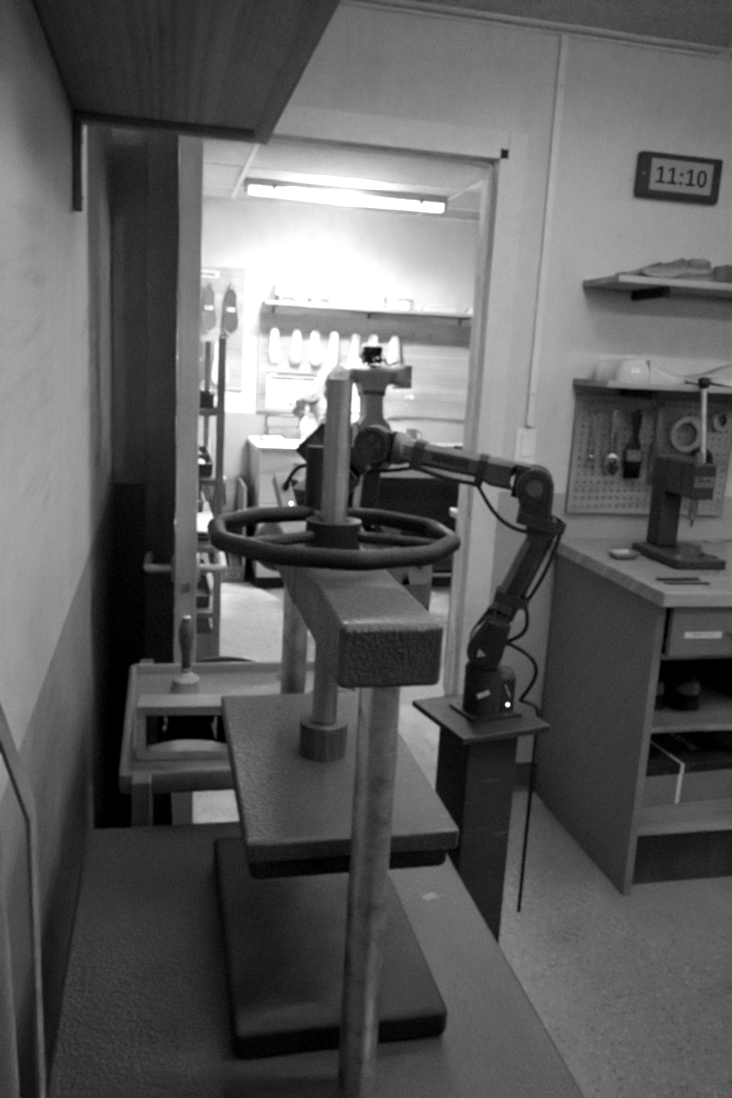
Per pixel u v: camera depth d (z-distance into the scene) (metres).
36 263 0.965
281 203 5.756
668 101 2.733
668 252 2.835
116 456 2.598
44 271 1.031
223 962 0.928
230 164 4.677
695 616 2.356
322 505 0.880
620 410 2.891
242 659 3.582
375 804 0.700
